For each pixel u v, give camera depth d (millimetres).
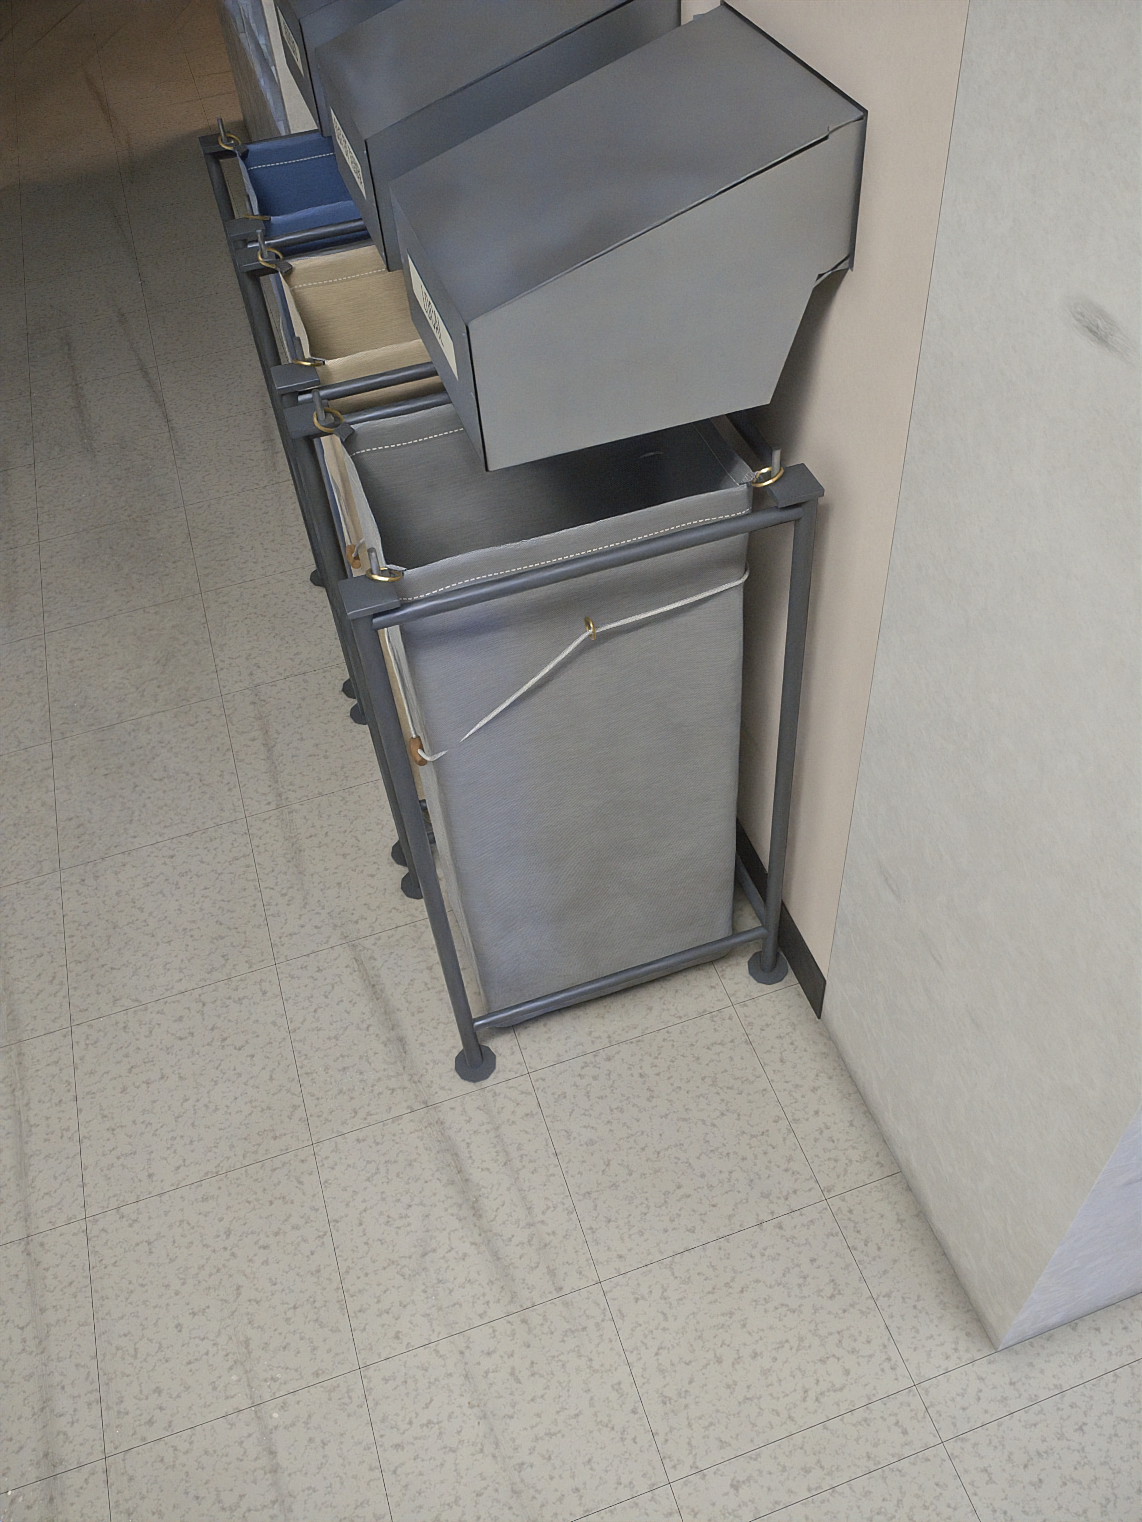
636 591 1303
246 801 2122
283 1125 1726
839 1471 1406
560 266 1012
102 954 1931
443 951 1545
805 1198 1618
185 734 2234
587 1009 1821
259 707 2269
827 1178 1634
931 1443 1420
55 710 2294
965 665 1093
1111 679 891
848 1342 1498
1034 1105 1202
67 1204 1666
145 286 3361
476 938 1634
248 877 2014
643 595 1311
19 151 4039
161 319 3235
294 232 1684
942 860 1250
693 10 1245
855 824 1450
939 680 1148
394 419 1357
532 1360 1505
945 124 892
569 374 1074
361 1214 1637
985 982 1232
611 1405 1466
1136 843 918
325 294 1647
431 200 1147
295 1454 1448
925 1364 1476
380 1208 1641
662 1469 1418
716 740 1509
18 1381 1517
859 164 1023
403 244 1212
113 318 3254
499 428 1089
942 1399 1450
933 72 888
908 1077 1513
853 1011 1642
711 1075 1741
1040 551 932
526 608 1267
